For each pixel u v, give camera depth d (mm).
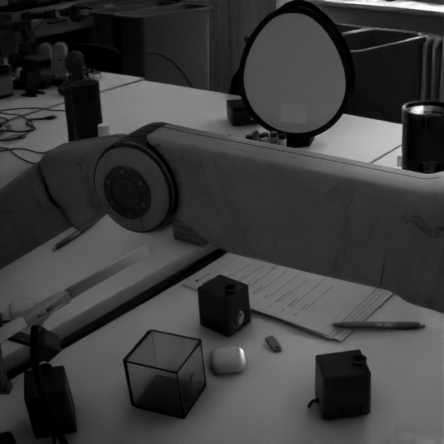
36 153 1758
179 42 3480
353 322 1031
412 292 433
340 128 1970
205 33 3601
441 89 3908
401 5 3991
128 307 1130
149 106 2197
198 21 3539
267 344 995
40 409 756
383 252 433
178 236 1245
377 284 443
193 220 463
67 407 770
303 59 1704
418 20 4013
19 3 3649
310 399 878
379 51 2412
